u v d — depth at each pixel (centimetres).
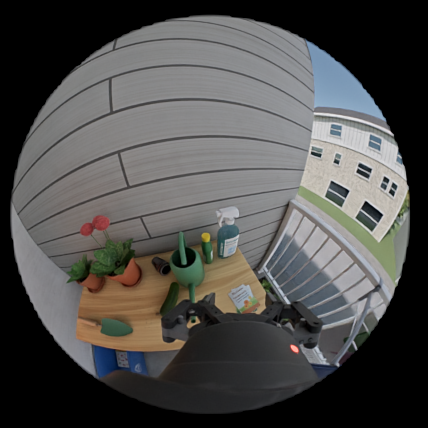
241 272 45.6
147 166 31.8
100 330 18.0
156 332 24.6
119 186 31.5
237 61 16.4
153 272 45.4
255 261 107.5
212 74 19.2
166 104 22.5
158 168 33.6
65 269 36.8
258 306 32.3
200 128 30.2
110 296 31.8
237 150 38.3
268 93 25.9
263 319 6.0
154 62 12.0
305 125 37.4
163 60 12.4
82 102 10.0
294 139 41.3
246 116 30.9
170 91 20.2
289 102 28.9
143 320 27.4
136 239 46.2
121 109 18.3
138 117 22.0
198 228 54.5
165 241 52.6
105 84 10.6
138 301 33.3
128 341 19.0
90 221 32.6
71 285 39.1
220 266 48.8
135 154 28.2
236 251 55.2
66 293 30.7
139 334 22.5
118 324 22.4
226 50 12.9
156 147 29.5
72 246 33.2
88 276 27.9
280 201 64.4
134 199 36.2
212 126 30.8
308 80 20.0
